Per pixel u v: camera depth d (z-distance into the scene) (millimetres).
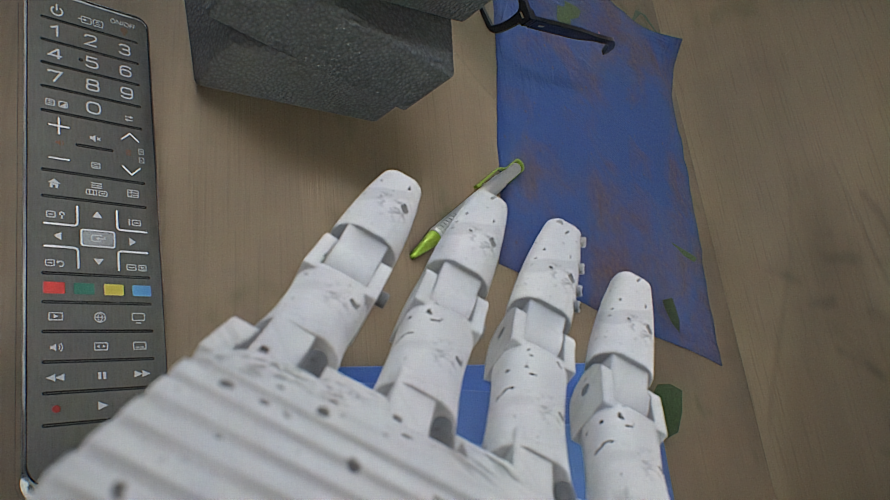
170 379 52
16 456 210
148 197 263
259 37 292
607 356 139
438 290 127
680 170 677
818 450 586
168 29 313
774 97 663
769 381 625
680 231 632
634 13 722
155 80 300
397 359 105
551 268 147
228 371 56
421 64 313
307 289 106
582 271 154
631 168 601
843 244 597
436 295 127
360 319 111
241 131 323
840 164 609
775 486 608
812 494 585
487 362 134
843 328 587
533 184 483
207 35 303
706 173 703
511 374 118
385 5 301
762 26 683
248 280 301
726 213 681
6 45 260
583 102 576
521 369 119
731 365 622
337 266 118
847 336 583
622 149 601
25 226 229
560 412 113
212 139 311
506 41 519
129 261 250
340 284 111
